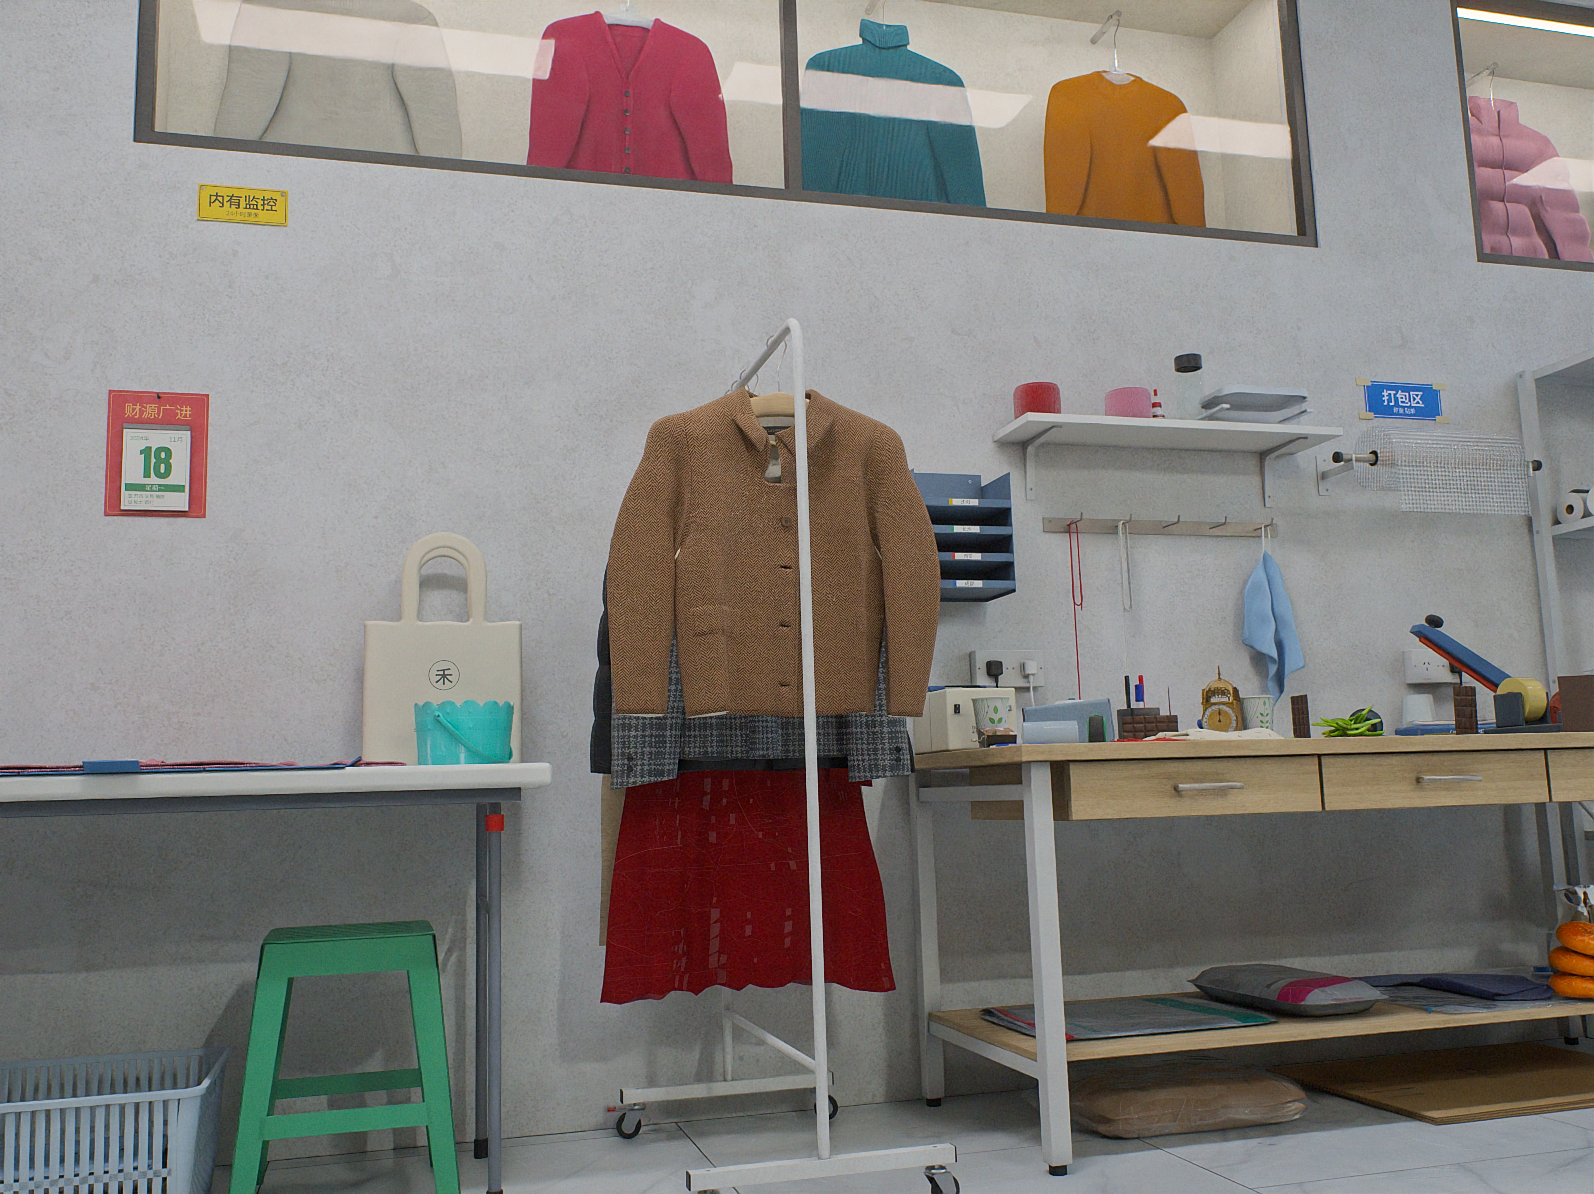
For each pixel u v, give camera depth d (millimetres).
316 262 3018
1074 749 2547
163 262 2932
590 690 3043
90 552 2812
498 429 3072
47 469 2813
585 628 3060
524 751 2986
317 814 2855
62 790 2170
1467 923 3560
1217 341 3613
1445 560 3706
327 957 2355
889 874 3165
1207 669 3464
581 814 2999
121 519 2836
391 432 3008
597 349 3160
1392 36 3919
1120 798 2581
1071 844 3296
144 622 2820
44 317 2853
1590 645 3795
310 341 2990
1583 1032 3606
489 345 3094
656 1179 2518
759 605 2483
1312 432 3412
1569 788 2858
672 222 3254
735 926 2751
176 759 2799
